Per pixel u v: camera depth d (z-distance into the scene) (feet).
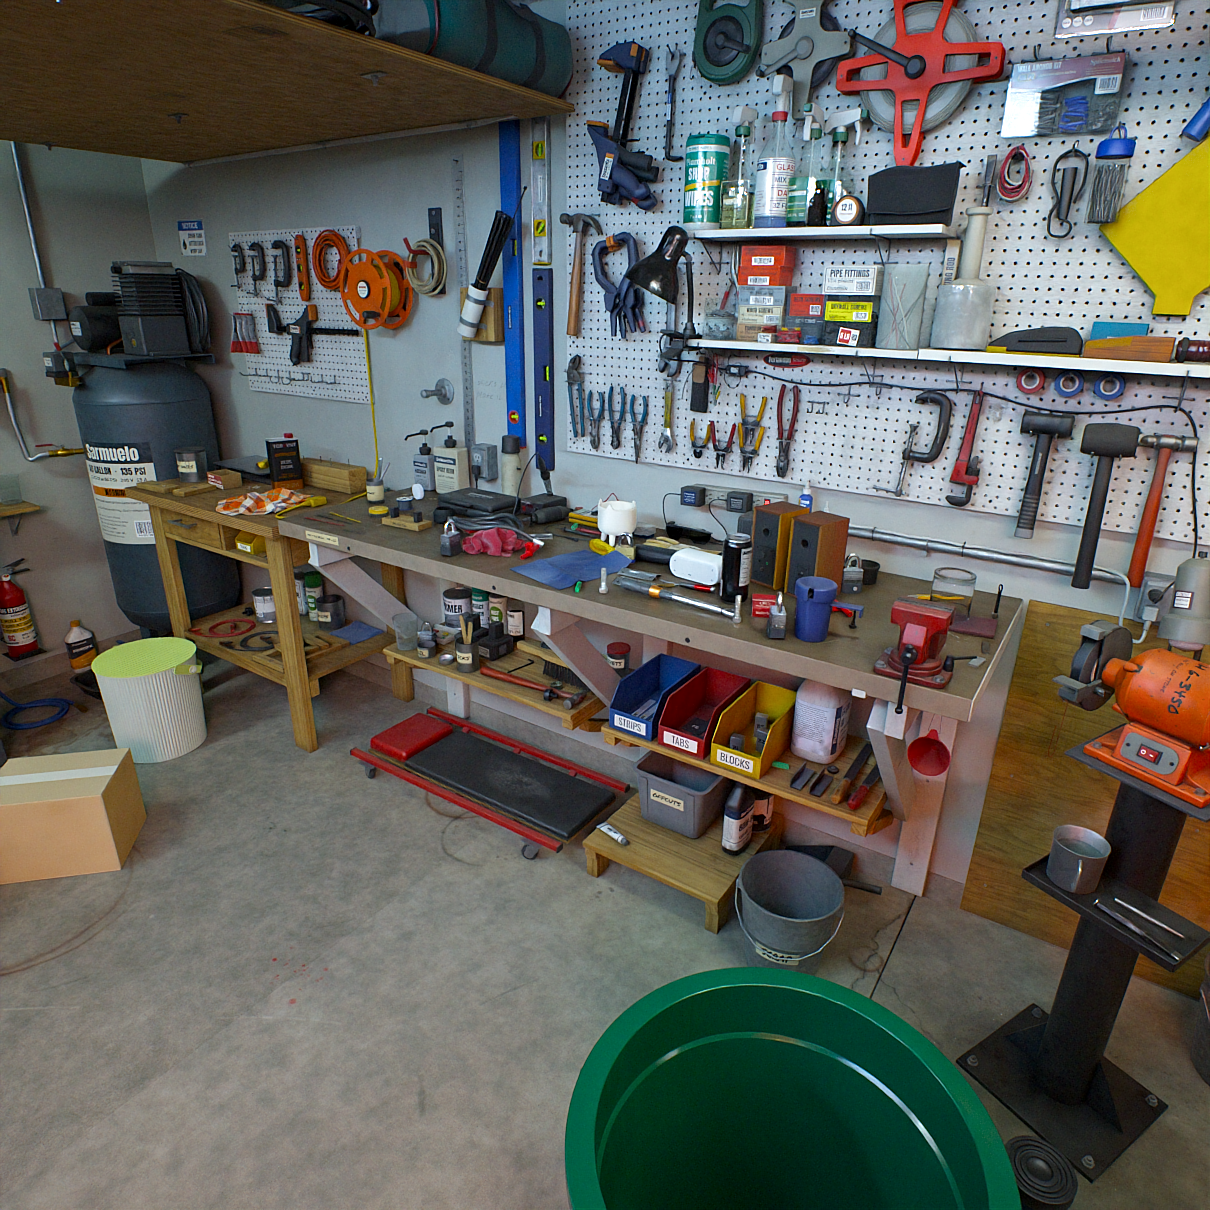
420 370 9.124
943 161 5.582
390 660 8.918
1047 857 5.004
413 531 7.683
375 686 11.319
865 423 6.436
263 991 6.334
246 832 8.208
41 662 11.250
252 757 9.534
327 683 11.377
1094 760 4.709
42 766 7.714
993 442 5.948
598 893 7.474
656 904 7.350
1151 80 4.826
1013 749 6.583
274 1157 5.098
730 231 6.121
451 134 7.925
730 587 5.925
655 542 7.324
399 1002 6.269
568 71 6.545
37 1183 4.888
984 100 5.338
